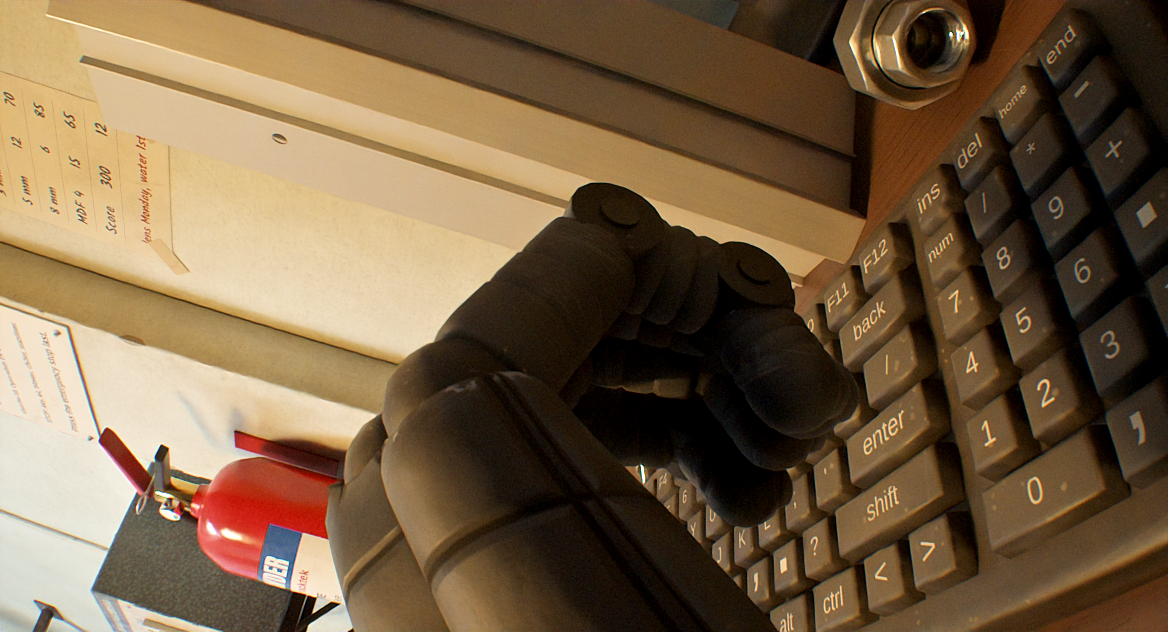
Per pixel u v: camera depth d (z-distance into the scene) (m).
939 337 0.193
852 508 0.200
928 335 0.196
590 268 0.081
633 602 0.051
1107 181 0.141
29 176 0.794
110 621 1.099
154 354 0.869
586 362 0.116
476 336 0.070
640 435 0.124
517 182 0.305
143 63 0.279
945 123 0.249
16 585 1.937
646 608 0.051
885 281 0.219
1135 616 0.128
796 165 0.303
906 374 0.194
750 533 0.253
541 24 0.296
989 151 0.180
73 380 0.928
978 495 0.164
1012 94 0.176
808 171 0.303
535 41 0.289
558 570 0.053
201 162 0.758
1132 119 0.137
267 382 0.884
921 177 0.218
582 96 0.288
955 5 0.223
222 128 0.305
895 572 0.176
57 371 0.919
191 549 1.097
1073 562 0.133
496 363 0.068
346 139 0.295
